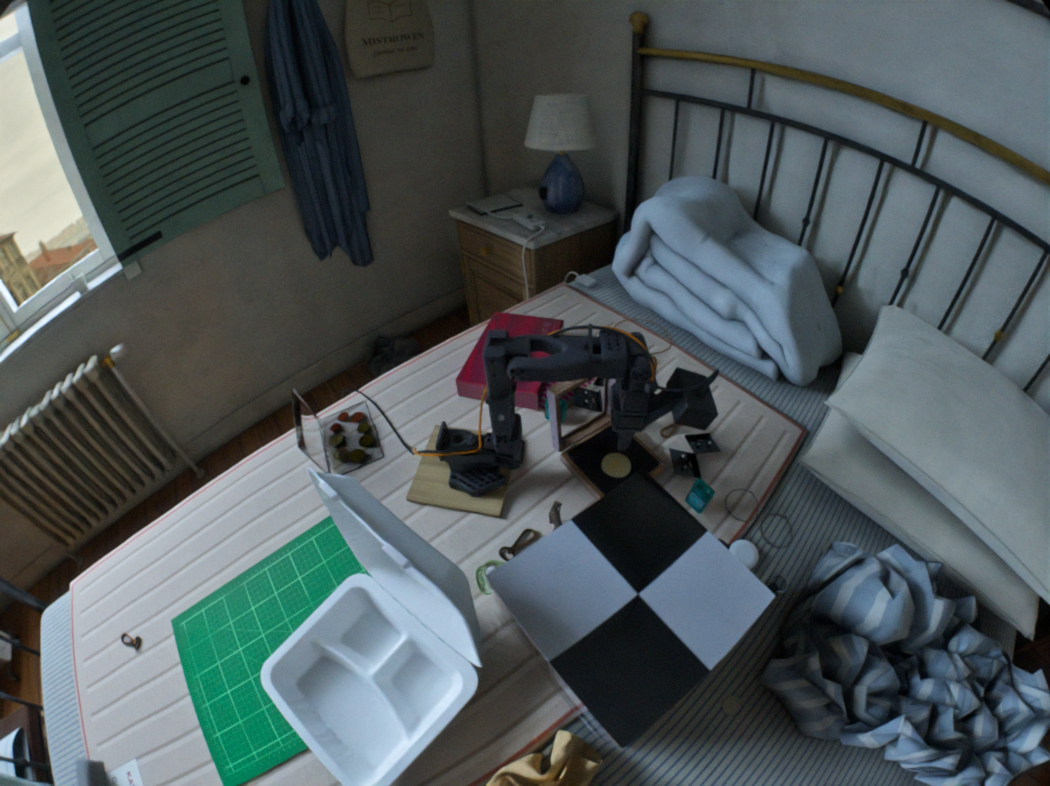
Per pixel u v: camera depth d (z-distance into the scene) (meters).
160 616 0.429
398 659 0.423
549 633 0.299
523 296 1.233
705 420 0.438
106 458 0.913
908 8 0.278
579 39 0.890
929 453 0.366
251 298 1.230
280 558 0.528
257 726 0.342
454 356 0.845
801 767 0.285
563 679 0.270
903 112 0.423
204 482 1.277
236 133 0.791
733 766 0.310
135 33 0.415
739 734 0.340
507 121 1.330
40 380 0.697
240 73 0.681
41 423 0.671
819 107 0.563
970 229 0.425
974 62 0.243
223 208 0.903
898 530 0.441
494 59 1.168
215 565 0.510
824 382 0.752
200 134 0.723
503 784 0.311
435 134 1.353
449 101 1.293
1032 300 0.356
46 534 0.760
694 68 0.724
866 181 0.575
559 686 0.337
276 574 0.509
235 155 0.830
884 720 0.243
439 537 0.565
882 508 0.456
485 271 1.331
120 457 0.996
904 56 0.349
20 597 0.342
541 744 0.358
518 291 1.240
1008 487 0.273
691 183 0.813
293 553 0.536
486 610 0.487
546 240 1.064
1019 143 0.254
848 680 0.288
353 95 1.051
